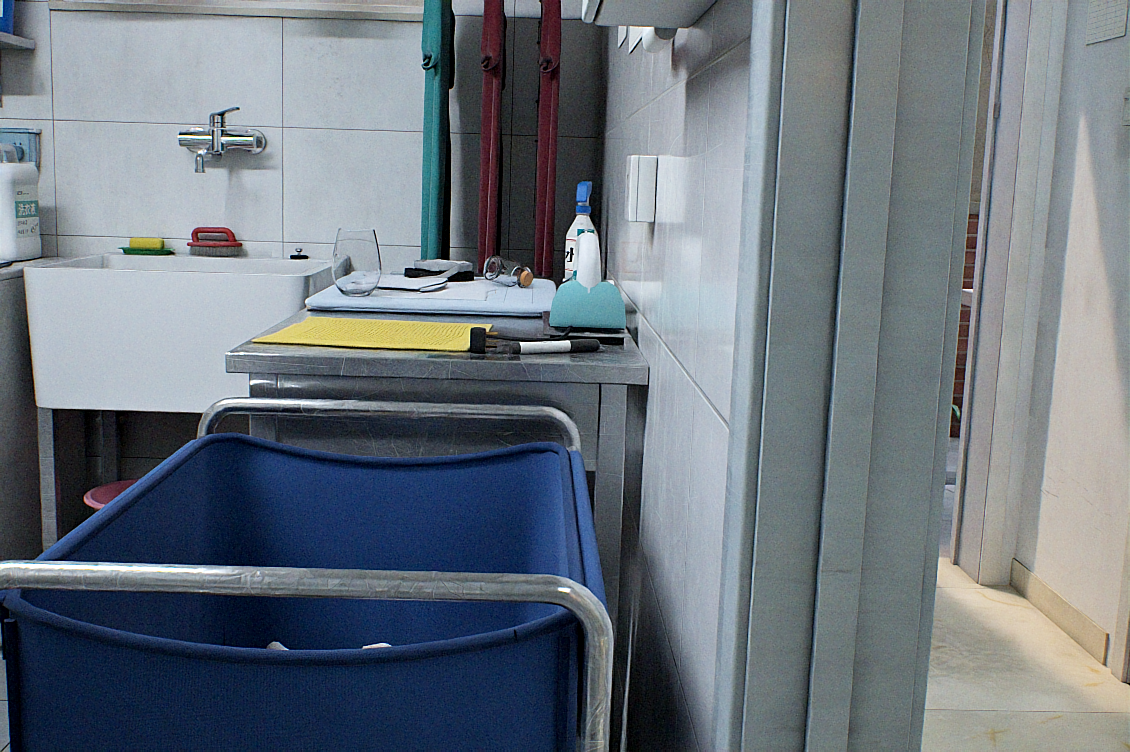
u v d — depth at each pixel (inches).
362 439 64.46
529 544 61.97
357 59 123.32
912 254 31.70
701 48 46.36
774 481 32.63
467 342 68.12
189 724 36.37
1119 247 111.56
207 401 106.89
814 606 33.17
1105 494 112.88
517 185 125.74
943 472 32.93
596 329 71.25
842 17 30.67
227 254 124.64
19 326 107.87
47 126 123.76
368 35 122.95
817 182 31.34
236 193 125.27
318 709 36.38
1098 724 99.08
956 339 32.34
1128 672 107.53
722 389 38.88
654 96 64.80
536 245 107.85
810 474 32.62
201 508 58.73
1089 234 117.73
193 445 57.19
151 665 36.05
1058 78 125.14
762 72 31.44
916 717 34.09
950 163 31.33
